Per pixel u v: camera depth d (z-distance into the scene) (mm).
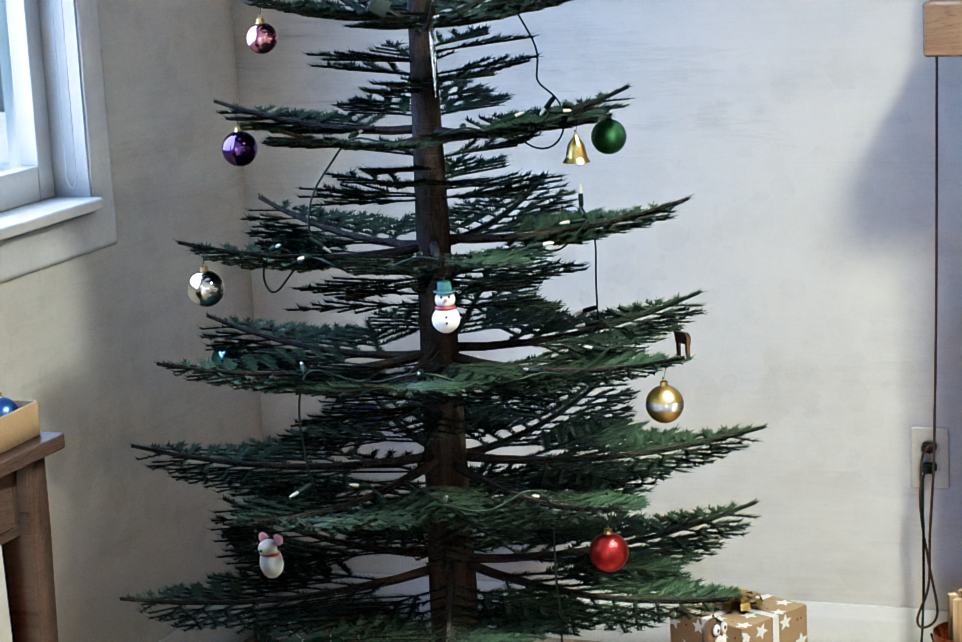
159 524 4625
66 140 4355
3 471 3352
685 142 4564
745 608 4497
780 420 4605
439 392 3643
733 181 4545
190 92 4699
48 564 3513
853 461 4569
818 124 4465
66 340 4298
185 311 4700
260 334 4243
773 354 4584
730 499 4674
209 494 4809
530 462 4064
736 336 4604
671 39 4534
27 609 3497
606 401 4415
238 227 4897
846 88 4433
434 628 4131
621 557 3662
